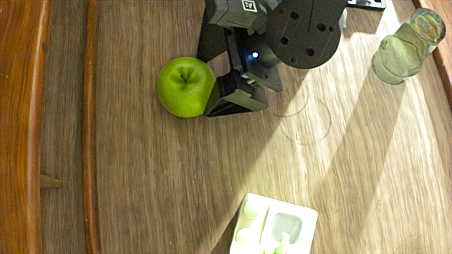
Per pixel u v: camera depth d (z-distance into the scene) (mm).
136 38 524
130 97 493
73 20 536
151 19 535
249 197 359
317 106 491
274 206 352
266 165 464
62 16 539
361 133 479
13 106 191
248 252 341
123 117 483
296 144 473
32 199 176
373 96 497
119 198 448
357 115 487
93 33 498
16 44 204
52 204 443
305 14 254
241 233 345
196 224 439
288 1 253
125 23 532
